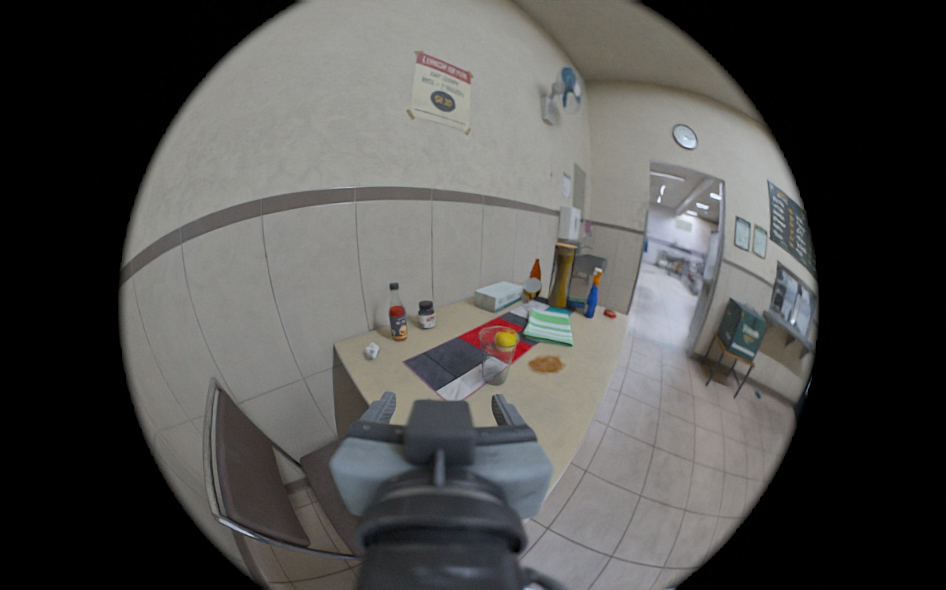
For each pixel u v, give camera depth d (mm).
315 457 476
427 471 69
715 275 1253
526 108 932
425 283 871
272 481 219
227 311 348
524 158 1065
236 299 368
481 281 1122
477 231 989
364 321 720
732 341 900
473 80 635
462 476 69
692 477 482
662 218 7493
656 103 962
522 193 1149
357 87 379
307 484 622
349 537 265
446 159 735
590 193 2091
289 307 508
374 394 461
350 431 99
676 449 736
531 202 1243
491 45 565
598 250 2250
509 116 869
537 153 1140
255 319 427
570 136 1413
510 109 854
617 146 1617
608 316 890
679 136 984
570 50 903
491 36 524
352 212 571
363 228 617
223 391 244
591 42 646
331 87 323
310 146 389
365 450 85
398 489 62
